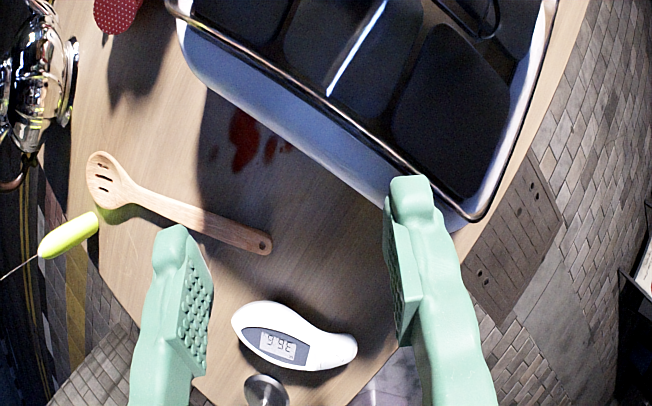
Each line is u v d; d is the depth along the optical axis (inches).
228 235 9.87
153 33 8.49
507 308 44.11
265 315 9.44
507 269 42.11
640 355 44.19
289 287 10.71
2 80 3.62
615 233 39.82
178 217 9.70
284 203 9.96
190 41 5.54
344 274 10.51
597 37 30.54
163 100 9.15
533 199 39.24
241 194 9.93
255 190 9.89
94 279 46.41
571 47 7.89
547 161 37.49
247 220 10.15
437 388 2.02
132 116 9.28
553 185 38.40
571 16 7.52
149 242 10.57
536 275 42.34
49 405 21.14
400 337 2.98
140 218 10.32
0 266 53.82
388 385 20.59
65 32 8.01
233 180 9.82
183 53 5.69
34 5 4.29
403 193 3.32
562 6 7.48
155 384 2.17
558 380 49.80
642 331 48.67
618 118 33.79
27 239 46.39
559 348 46.90
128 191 9.48
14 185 6.09
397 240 3.18
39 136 6.86
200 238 10.40
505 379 48.38
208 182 9.86
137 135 9.47
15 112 4.83
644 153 34.44
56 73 6.83
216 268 10.67
